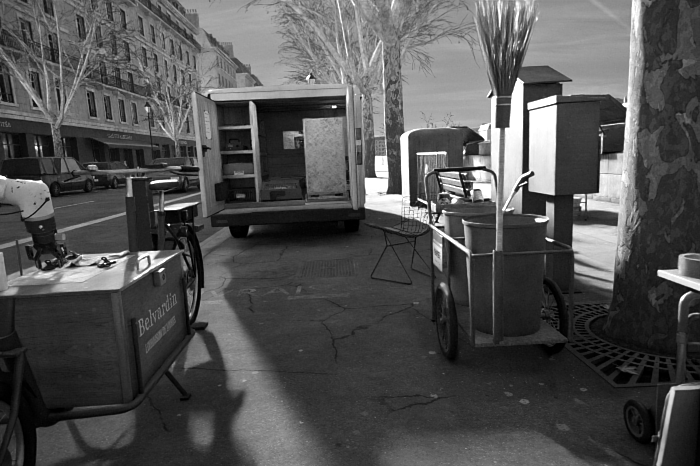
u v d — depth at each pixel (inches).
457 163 394.11
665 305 101.87
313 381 94.76
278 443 74.85
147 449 75.22
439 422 78.47
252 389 92.75
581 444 71.32
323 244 242.52
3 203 74.64
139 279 70.96
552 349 100.05
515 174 162.09
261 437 76.69
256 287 166.68
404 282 161.84
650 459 67.52
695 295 64.76
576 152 132.60
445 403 84.23
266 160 334.67
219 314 139.21
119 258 85.51
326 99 274.08
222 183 224.39
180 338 88.90
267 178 336.53
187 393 91.36
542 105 138.29
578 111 130.98
